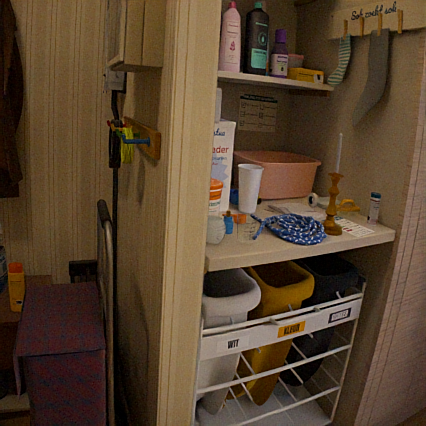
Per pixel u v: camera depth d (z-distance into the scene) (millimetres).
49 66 1353
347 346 1117
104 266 1570
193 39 661
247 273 1081
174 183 698
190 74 671
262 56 1228
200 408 1249
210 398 1163
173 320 751
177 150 688
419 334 1140
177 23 646
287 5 1494
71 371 750
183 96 674
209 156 713
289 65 1512
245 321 994
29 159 1386
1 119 1160
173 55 658
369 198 1125
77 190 1474
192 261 741
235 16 1170
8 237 1405
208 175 720
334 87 1297
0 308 1175
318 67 1387
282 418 1202
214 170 1082
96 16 1380
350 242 929
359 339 1131
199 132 697
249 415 1219
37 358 717
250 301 928
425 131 946
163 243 723
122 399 1333
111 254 748
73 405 768
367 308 1107
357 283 1120
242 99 1493
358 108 1126
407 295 1057
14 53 1261
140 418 1006
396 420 1216
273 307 1028
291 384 1338
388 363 1097
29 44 1312
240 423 1008
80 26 1366
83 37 1378
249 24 1206
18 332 782
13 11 1172
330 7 1298
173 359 770
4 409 1167
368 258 1118
